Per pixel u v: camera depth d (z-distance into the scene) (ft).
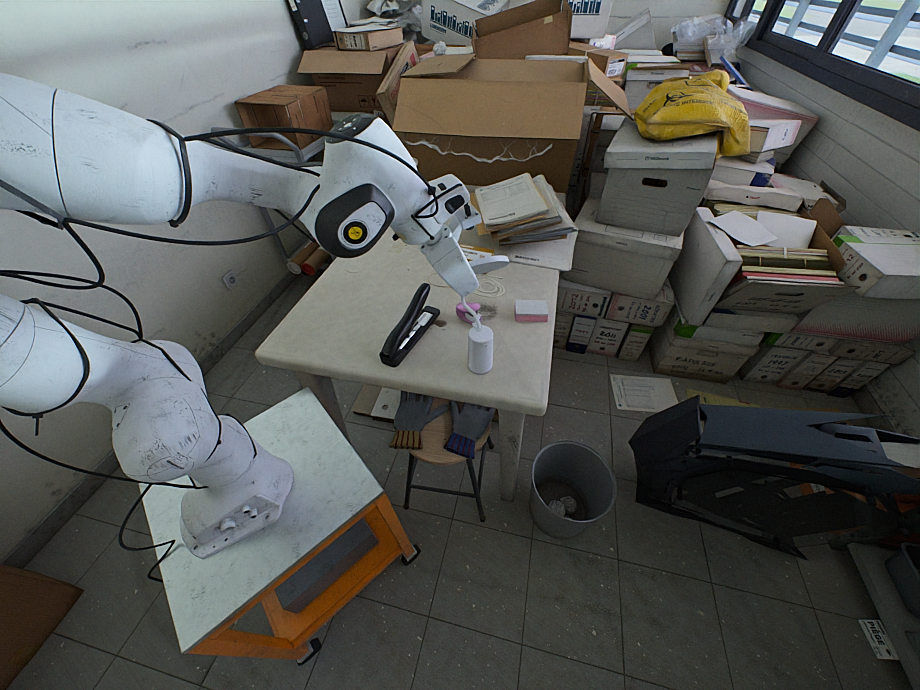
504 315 3.415
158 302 5.071
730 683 3.340
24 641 3.448
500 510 4.426
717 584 3.877
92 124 0.987
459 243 4.033
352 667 3.447
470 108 4.778
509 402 2.753
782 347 5.132
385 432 5.199
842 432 3.093
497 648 3.529
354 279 3.847
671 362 5.629
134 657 3.522
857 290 4.146
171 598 2.126
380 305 3.541
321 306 3.542
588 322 5.663
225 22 5.396
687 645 3.528
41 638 3.579
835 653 3.478
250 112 5.750
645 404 5.467
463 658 3.481
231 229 6.057
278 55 6.456
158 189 1.125
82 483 4.488
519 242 4.018
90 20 3.910
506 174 5.650
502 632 3.613
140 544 4.218
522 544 4.163
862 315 4.567
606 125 5.807
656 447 3.740
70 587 3.758
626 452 4.935
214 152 1.400
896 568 3.557
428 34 8.396
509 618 3.690
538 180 4.380
